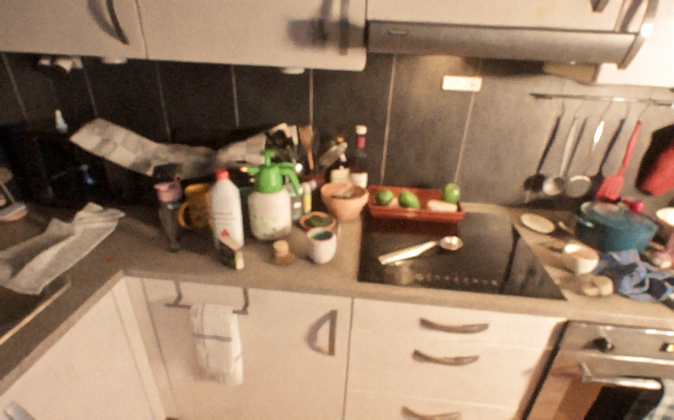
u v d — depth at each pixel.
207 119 1.418
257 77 1.326
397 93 1.305
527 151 1.357
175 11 0.944
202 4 0.930
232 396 1.264
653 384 0.943
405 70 1.266
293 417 1.287
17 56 1.268
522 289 0.983
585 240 1.218
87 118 1.465
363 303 1.008
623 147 1.317
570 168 1.371
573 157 1.351
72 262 1.009
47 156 1.235
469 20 0.890
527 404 1.169
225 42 0.968
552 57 0.810
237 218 1.053
